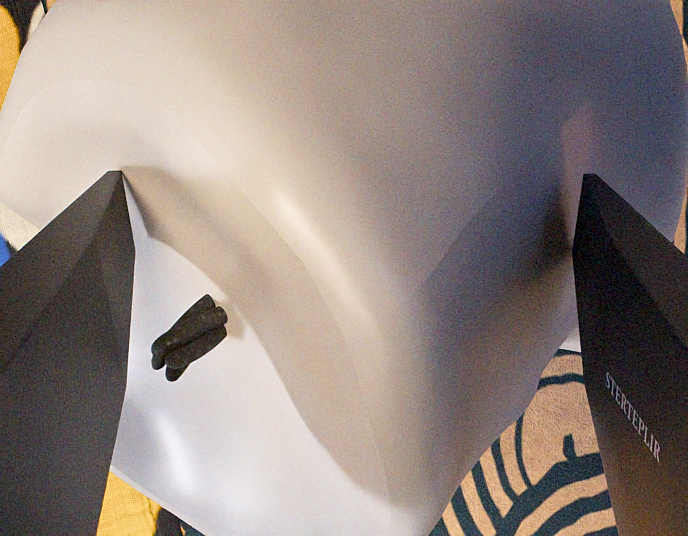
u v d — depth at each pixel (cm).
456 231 10.6
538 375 14.7
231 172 9.4
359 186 9.7
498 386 12.2
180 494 14.5
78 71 10.6
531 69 11.8
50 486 9.8
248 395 13.0
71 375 10.1
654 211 14.4
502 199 11.3
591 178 12.0
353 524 13.0
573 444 44.2
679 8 42.2
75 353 10.1
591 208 11.7
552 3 12.4
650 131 13.6
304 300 9.9
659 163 14.0
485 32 11.6
